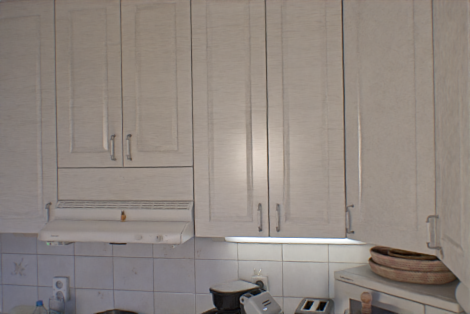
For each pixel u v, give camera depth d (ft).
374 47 5.692
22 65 6.957
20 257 8.193
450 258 4.450
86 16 6.761
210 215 6.452
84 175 6.782
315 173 6.175
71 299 8.018
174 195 6.533
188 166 6.866
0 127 7.031
